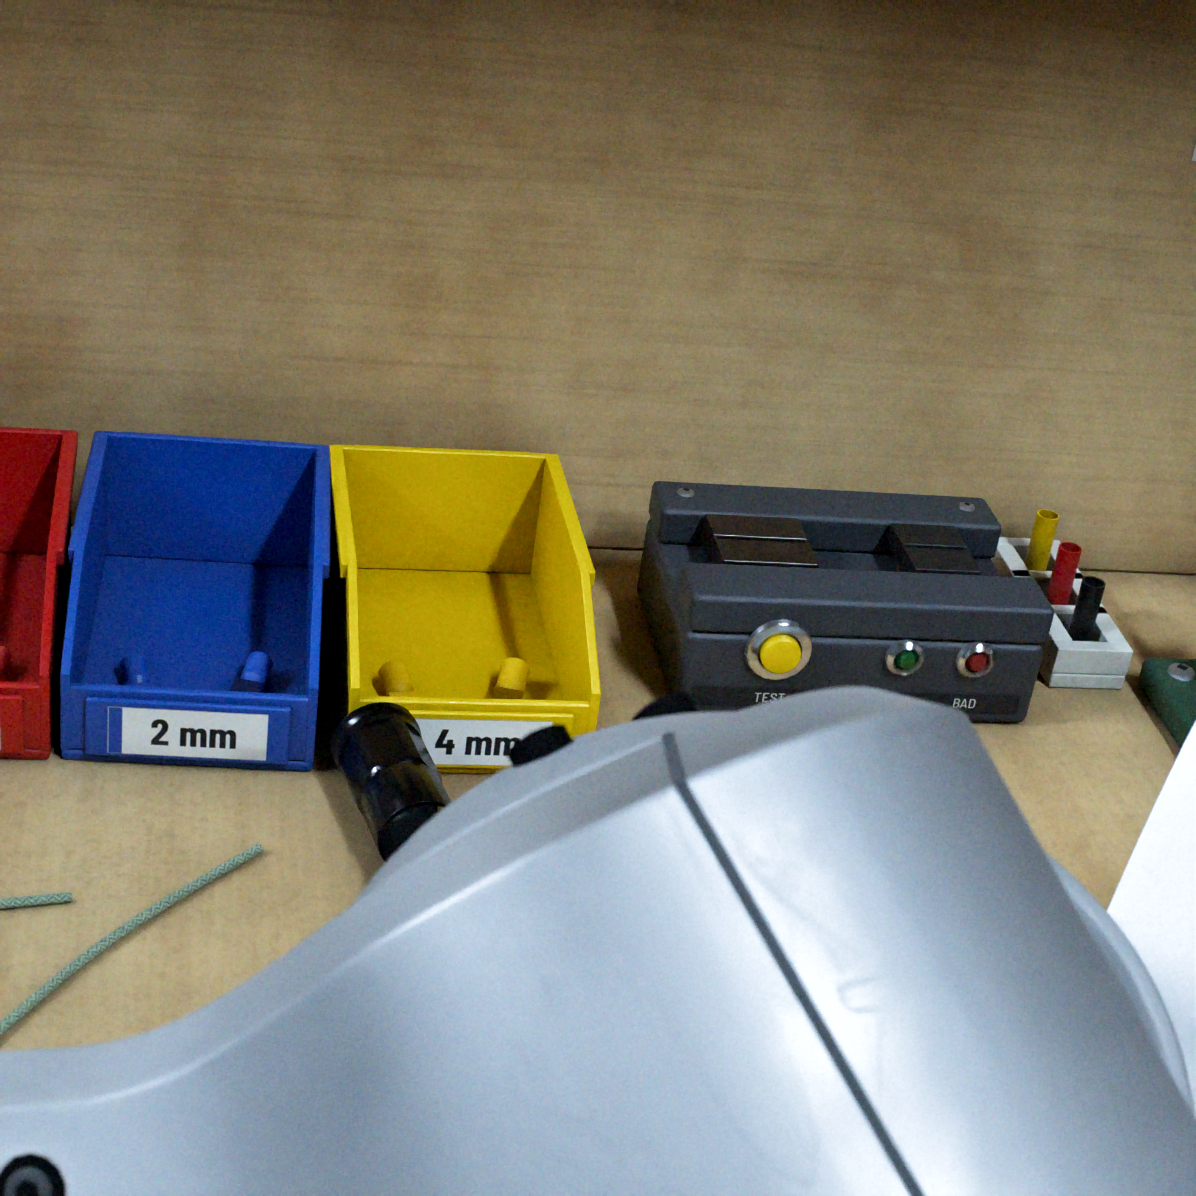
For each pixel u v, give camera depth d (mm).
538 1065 116
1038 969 124
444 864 123
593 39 681
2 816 593
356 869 594
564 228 712
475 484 725
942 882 124
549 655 700
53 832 590
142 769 622
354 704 622
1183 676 723
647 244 720
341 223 700
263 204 693
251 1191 125
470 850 122
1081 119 718
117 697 611
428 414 740
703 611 665
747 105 700
